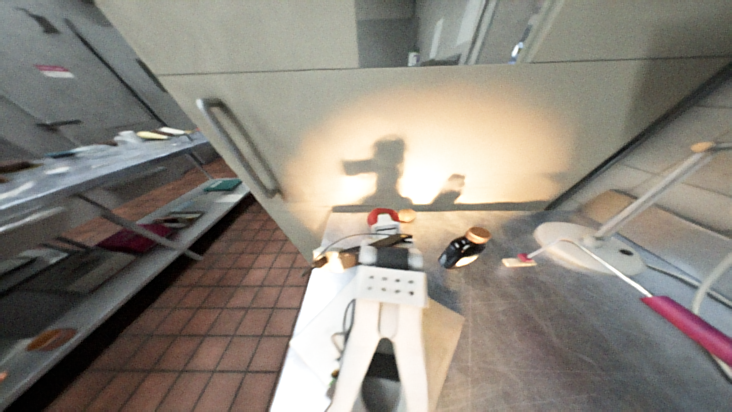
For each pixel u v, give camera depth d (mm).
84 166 907
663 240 347
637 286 195
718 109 300
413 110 334
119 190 866
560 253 353
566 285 310
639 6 230
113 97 2007
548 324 260
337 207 576
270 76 292
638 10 233
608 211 427
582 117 343
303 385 213
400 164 435
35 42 1544
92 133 1847
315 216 617
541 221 455
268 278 1161
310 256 906
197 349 849
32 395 732
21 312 841
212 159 3170
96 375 779
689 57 271
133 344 873
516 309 279
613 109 331
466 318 270
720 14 235
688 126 328
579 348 236
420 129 364
